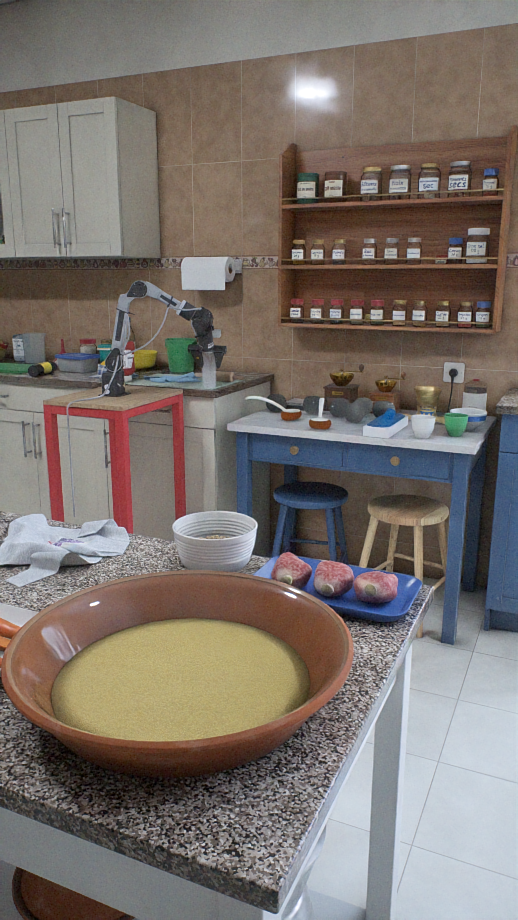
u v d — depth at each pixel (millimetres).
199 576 1061
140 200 3180
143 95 3227
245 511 2835
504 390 2870
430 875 1596
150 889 725
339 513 3018
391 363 3036
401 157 2823
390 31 2743
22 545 1287
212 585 1052
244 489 2814
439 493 3079
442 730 2109
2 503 3414
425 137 2778
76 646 945
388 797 1248
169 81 3161
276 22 2912
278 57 2941
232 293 3268
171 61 3136
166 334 3462
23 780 734
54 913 1266
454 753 2006
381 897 1304
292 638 964
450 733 2095
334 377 2984
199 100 3123
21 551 1280
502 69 2617
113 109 2951
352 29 2798
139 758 696
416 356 2986
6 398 3241
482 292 2813
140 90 3228
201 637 973
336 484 3270
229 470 2989
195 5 3035
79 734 685
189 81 3123
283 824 675
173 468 2958
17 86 3492
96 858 749
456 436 2522
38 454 3238
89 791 718
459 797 1836
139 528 3104
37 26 3371
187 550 1198
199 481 2919
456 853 1657
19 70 3467
